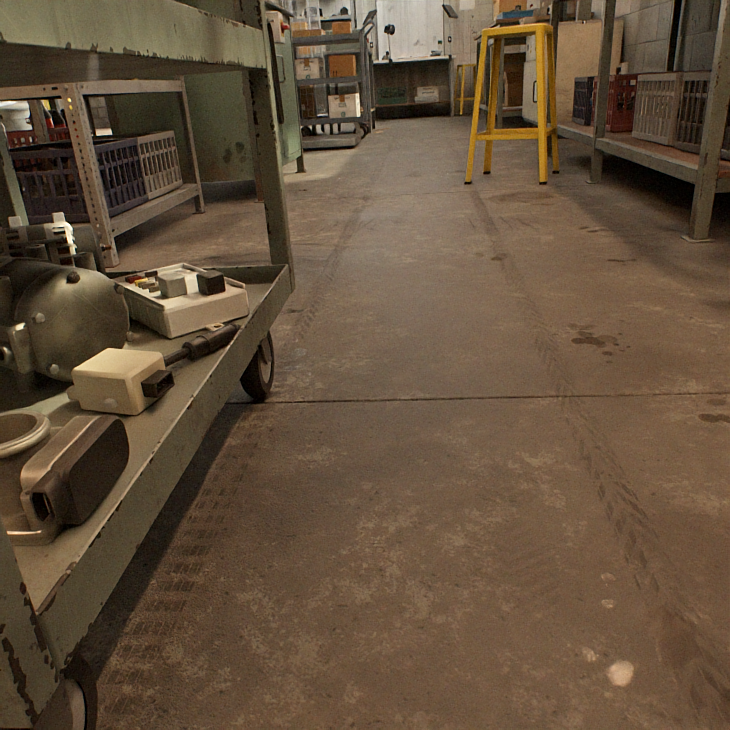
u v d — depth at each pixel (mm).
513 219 2232
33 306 639
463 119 8056
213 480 832
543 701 509
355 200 2816
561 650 553
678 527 690
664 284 1462
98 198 1863
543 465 816
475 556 668
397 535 707
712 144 1695
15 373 684
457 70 9047
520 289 1495
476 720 497
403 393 1031
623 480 776
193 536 728
